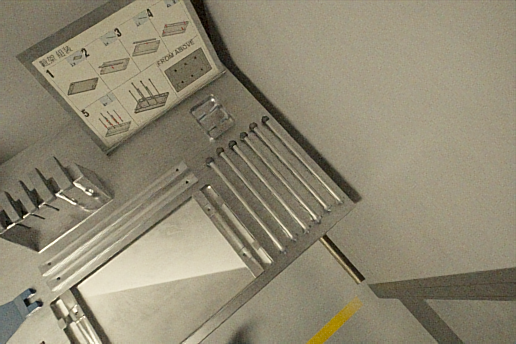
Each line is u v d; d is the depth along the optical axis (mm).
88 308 932
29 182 1056
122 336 909
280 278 1720
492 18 421
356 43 650
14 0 811
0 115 1010
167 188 1044
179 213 1016
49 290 952
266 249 981
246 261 940
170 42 1039
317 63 804
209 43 1104
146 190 1028
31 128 1118
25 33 883
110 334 911
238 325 1651
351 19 620
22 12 841
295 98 1022
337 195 1010
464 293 923
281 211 1017
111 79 996
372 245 1292
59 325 891
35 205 842
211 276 956
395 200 920
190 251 979
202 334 911
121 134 1079
